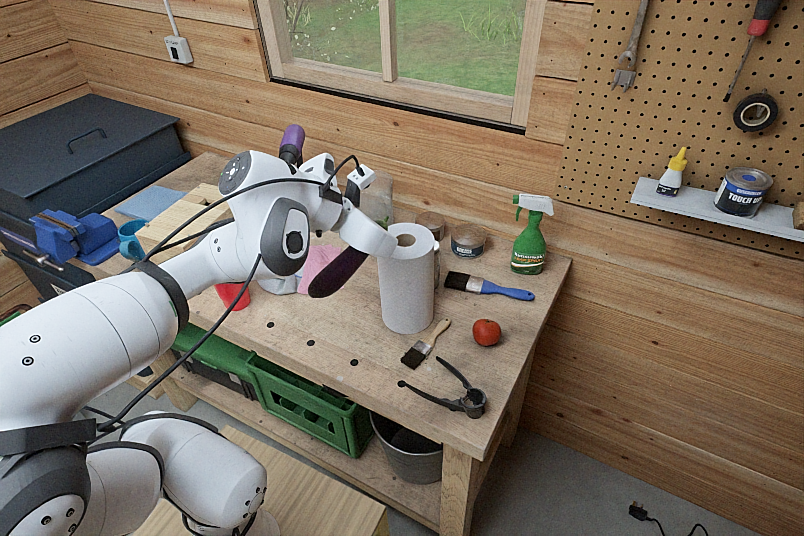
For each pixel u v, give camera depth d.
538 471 1.797
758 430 1.377
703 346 1.300
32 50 1.780
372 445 1.628
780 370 1.235
